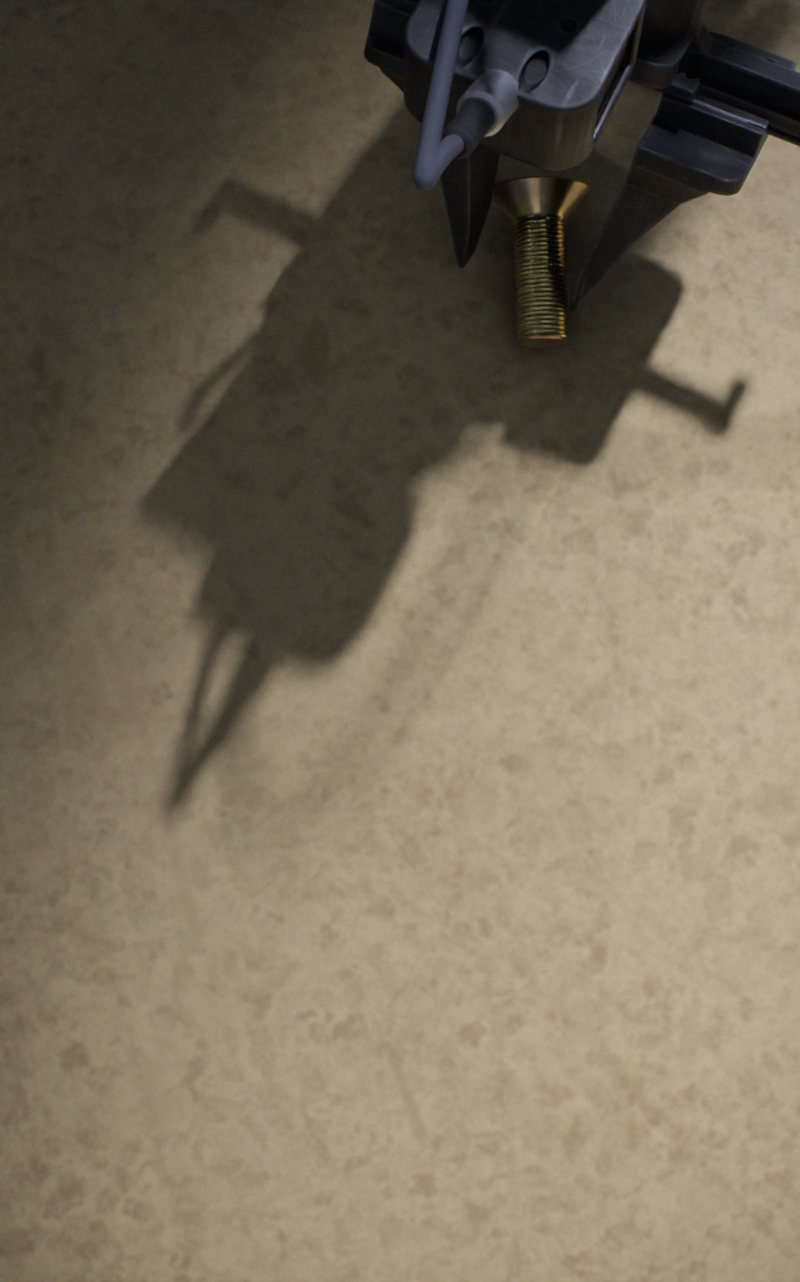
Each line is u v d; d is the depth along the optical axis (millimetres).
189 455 561
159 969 527
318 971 526
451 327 570
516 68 409
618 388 566
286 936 529
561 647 547
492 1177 513
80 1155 515
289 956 527
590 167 583
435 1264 507
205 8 597
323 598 551
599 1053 521
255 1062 521
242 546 555
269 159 584
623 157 583
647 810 536
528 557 554
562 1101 518
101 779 539
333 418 564
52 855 534
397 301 572
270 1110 517
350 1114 517
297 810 537
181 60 592
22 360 569
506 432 562
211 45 593
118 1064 520
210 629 549
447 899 531
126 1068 520
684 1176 512
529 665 546
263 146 585
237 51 593
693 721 542
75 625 550
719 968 526
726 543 554
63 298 573
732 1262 507
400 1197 512
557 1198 511
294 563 554
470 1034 522
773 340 569
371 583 552
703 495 558
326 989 525
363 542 555
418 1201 511
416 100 425
